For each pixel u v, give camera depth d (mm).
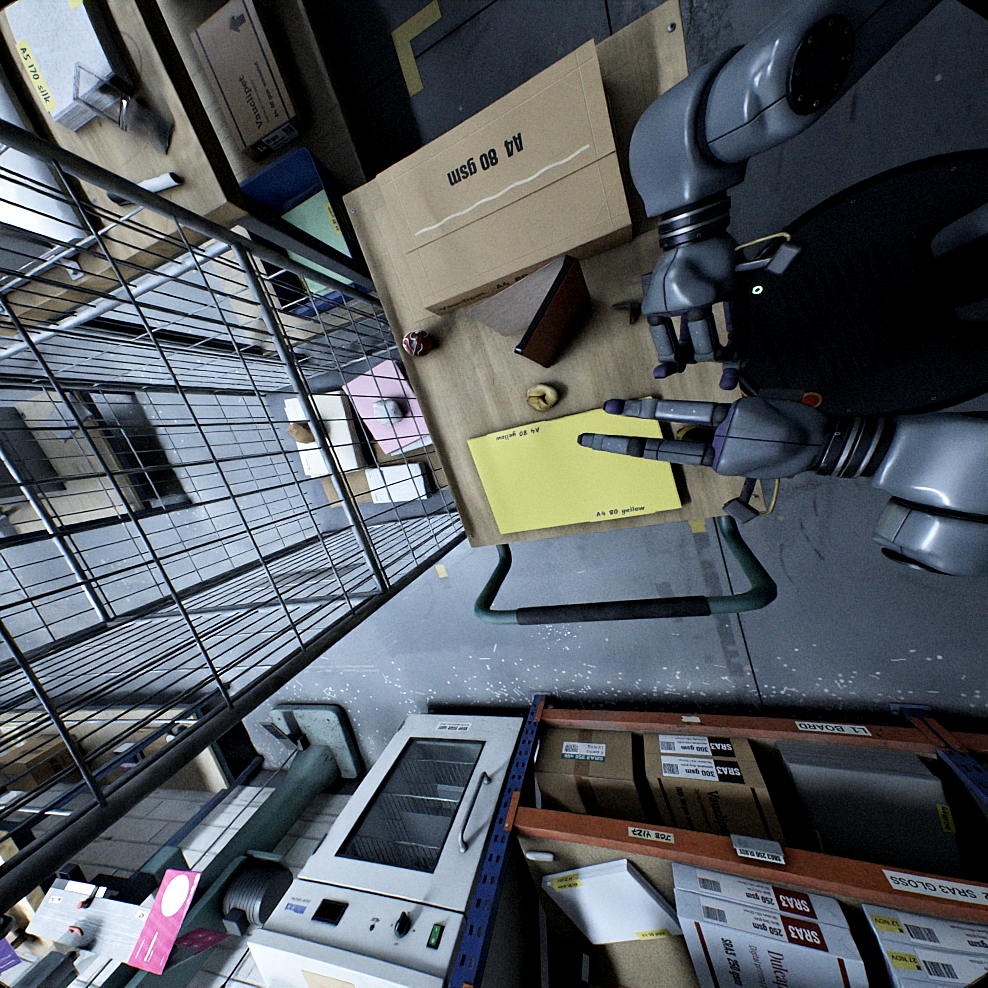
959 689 1292
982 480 274
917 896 920
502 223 550
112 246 735
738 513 379
